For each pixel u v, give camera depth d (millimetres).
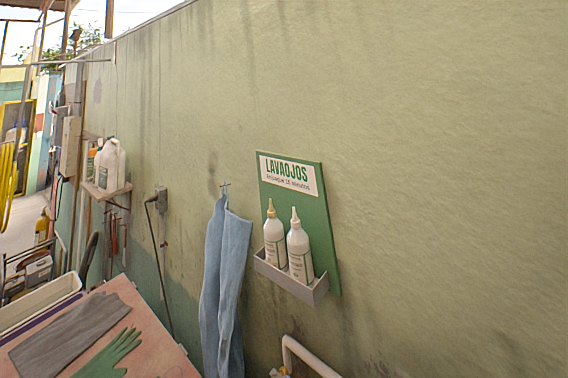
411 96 577
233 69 1026
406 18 603
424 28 575
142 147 1534
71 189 2587
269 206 752
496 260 454
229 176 967
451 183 510
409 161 564
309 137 747
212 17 1176
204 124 1119
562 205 410
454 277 490
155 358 925
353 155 652
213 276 841
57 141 2916
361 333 590
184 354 927
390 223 576
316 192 696
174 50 1397
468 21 521
